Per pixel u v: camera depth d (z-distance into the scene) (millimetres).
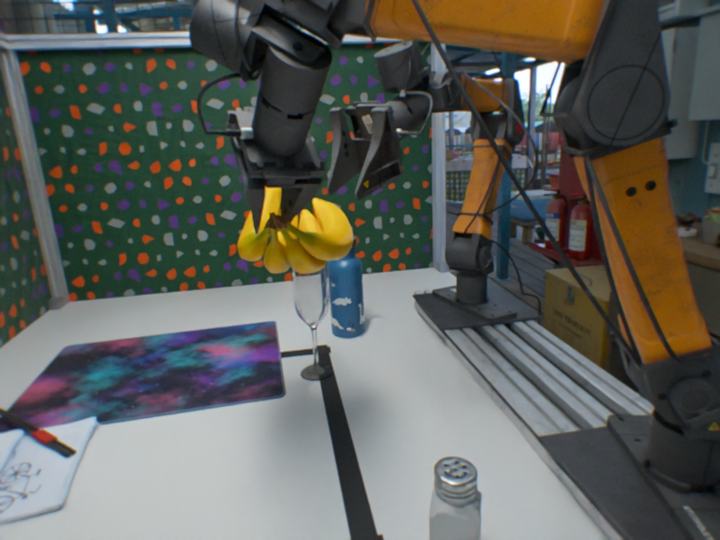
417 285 1279
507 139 940
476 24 382
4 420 730
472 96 833
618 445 537
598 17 360
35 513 537
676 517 428
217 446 646
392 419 687
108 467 615
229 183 1281
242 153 500
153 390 796
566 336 2381
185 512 534
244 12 410
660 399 429
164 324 1094
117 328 1084
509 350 793
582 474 496
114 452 645
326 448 631
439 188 1356
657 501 456
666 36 1883
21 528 523
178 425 699
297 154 492
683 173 2060
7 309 1047
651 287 414
